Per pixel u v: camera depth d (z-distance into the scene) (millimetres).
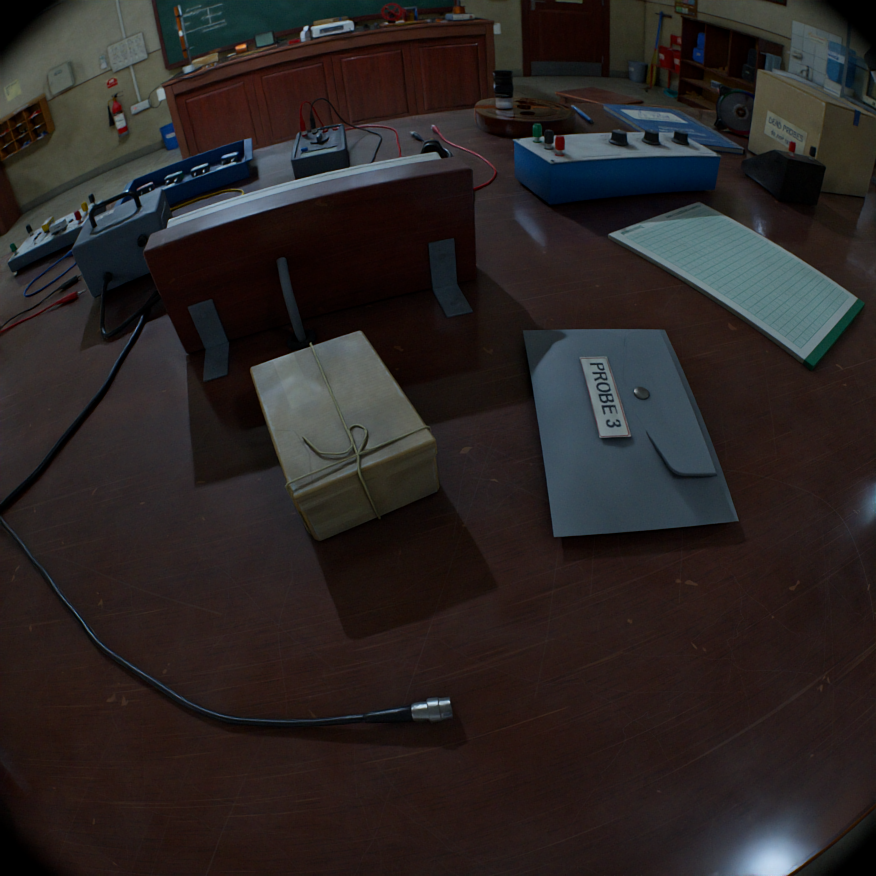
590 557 321
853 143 636
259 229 414
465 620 302
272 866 205
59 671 277
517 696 269
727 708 246
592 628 291
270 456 393
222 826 219
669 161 610
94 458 406
